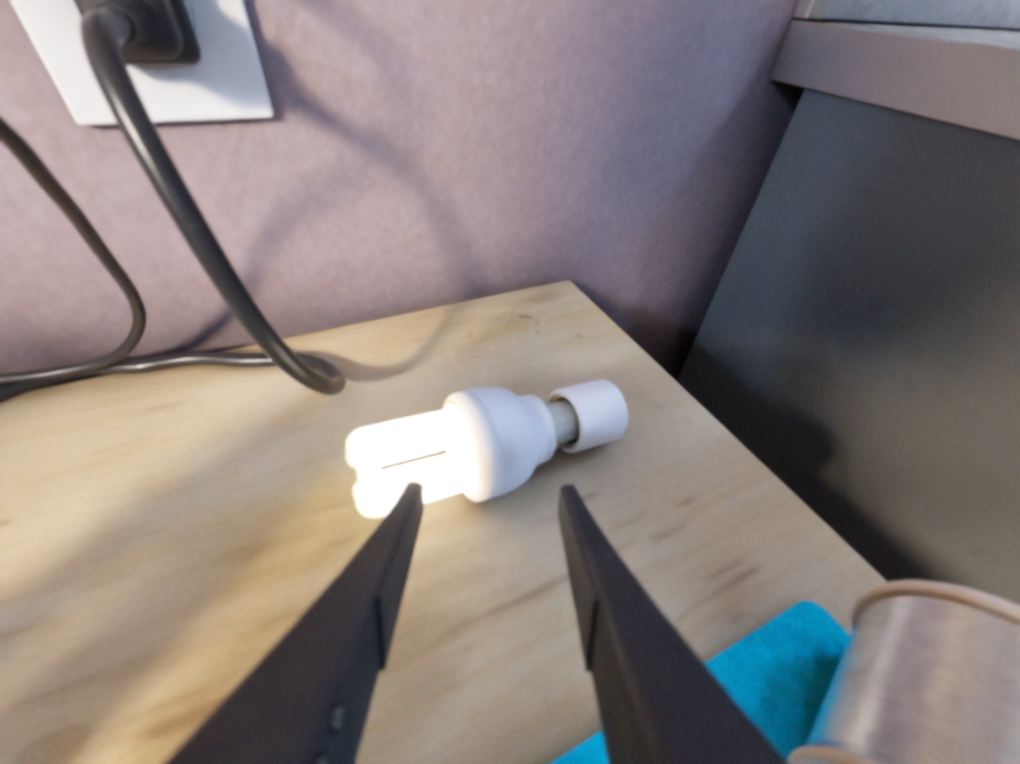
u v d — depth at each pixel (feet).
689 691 0.223
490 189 0.870
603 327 0.918
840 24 0.877
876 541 1.045
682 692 0.223
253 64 0.591
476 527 0.575
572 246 1.054
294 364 0.507
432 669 0.457
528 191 0.909
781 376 1.158
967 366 0.812
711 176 1.105
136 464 0.613
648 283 1.263
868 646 0.385
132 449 0.630
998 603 0.355
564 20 0.736
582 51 0.780
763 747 0.197
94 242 0.517
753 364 1.225
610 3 0.750
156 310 0.747
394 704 0.434
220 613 0.483
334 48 0.630
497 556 0.549
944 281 0.811
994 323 0.765
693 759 0.191
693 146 1.020
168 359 0.739
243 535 0.549
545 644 0.481
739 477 0.660
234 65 0.583
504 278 1.026
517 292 0.997
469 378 0.781
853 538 1.094
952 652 0.340
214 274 0.407
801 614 0.506
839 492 1.096
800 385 1.116
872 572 0.564
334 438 0.667
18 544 0.524
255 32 0.584
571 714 0.437
